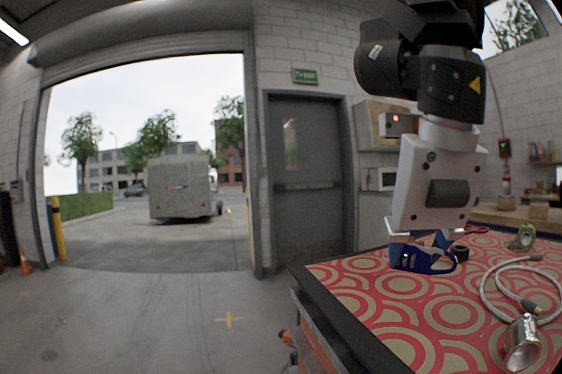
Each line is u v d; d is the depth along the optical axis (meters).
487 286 0.164
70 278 1.815
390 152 2.564
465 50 0.068
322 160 2.571
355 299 0.256
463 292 0.182
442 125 0.107
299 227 2.546
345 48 2.443
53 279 1.663
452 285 0.211
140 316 1.402
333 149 2.592
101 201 7.924
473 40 0.070
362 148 2.372
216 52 2.113
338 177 2.609
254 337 1.246
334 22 2.418
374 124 2.166
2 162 1.671
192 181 5.459
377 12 2.556
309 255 2.575
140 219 6.532
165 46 2.022
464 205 0.116
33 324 0.795
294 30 2.328
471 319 0.126
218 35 2.112
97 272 2.148
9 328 0.567
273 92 2.299
